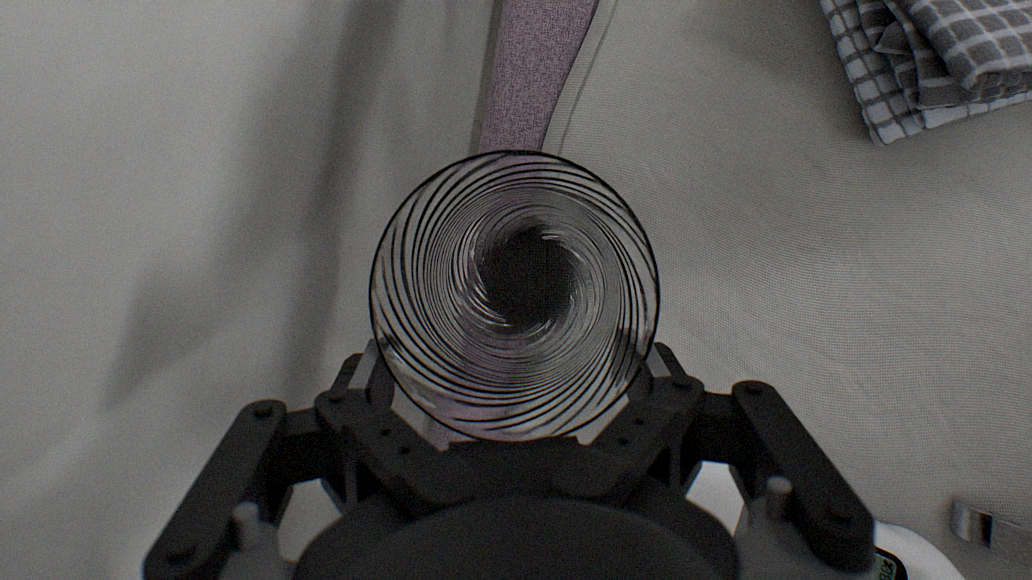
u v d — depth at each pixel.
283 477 0.145
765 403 0.148
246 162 0.287
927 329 0.253
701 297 0.260
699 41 0.289
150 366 0.224
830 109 0.280
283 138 0.326
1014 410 0.244
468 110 1.003
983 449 0.240
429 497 0.107
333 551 0.103
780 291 0.260
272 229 0.325
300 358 0.386
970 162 0.271
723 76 0.285
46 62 0.160
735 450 0.151
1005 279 0.257
